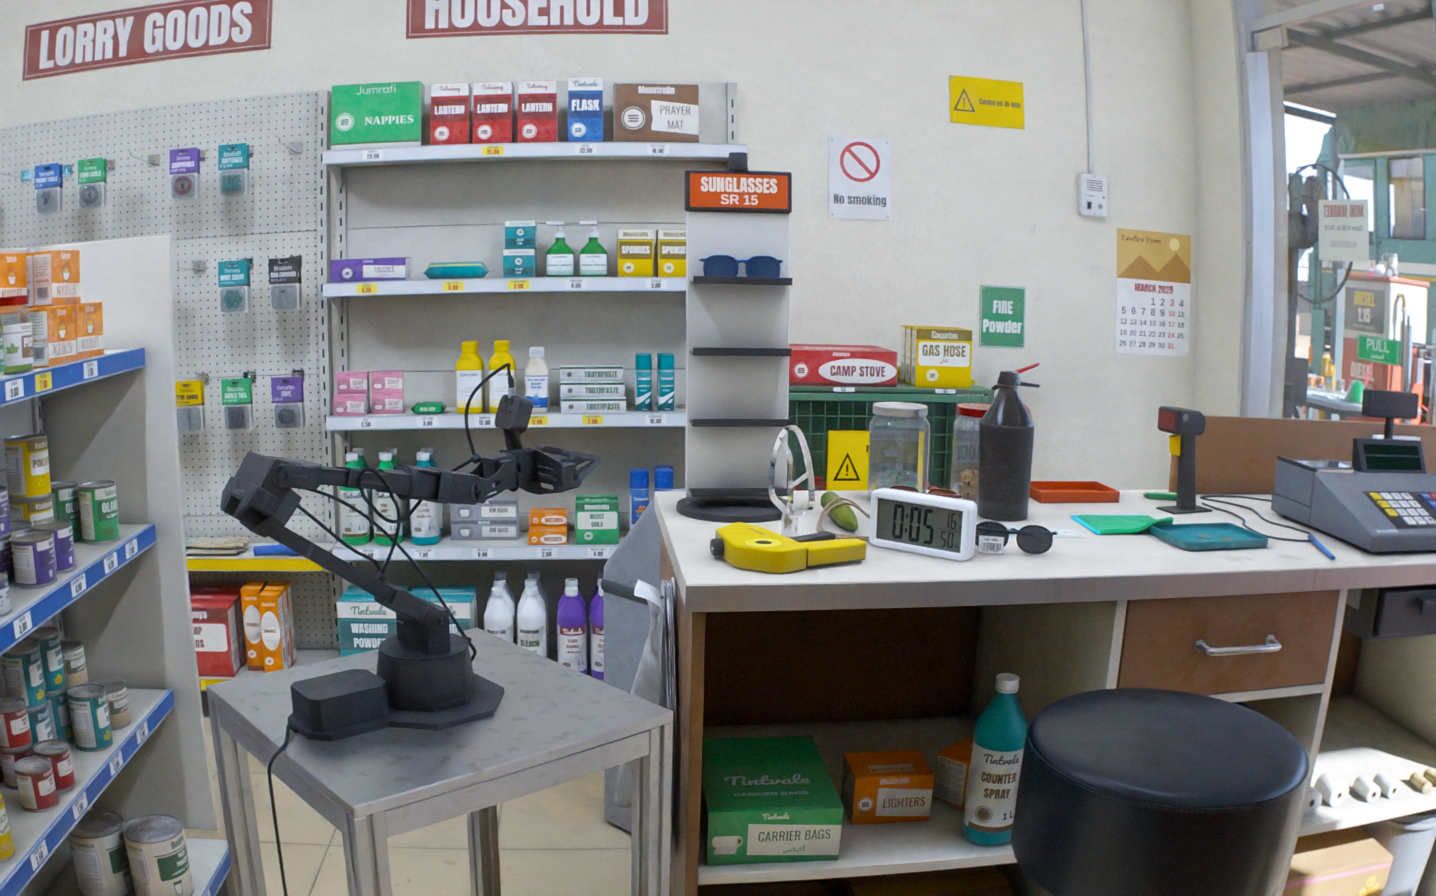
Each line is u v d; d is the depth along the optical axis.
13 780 1.748
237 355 3.430
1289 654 1.578
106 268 2.092
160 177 3.302
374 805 1.270
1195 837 1.070
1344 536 1.666
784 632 2.155
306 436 3.490
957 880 1.884
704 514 1.878
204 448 3.488
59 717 1.931
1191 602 1.553
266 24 3.257
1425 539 1.586
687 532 1.798
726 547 1.614
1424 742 1.925
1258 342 3.201
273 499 1.340
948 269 3.484
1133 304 3.515
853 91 3.359
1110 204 3.446
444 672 1.519
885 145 3.393
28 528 1.821
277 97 3.265
